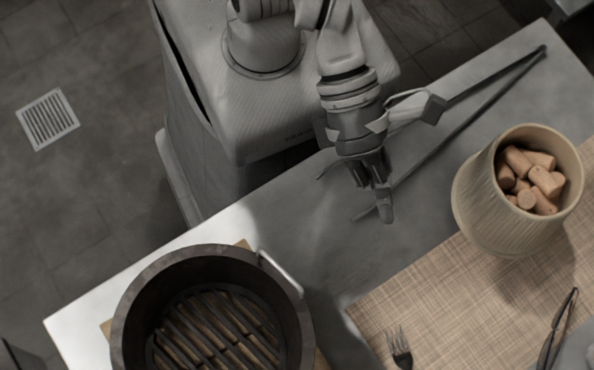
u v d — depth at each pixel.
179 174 1.693
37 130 1.950
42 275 1.812
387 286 0.985
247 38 0.944
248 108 1.007
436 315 0.974
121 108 1.987
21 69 2.015
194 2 1.061
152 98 2.003
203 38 1.042
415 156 1.056
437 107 0.672
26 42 2.047
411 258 1.002
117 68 2.030
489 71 1.114
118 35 2.068
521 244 0.950
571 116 1.095
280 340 0.892
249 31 0.938
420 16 2.145
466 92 1.095
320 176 1.030
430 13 2.151
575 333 0.976
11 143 1.934
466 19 2.152
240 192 1.269
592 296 0.994
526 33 1.143
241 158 1.063
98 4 2.103
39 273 1.813
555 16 1.905
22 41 2.047
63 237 1.851
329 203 1.024
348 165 0.695
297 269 0.988
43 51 2.039
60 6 2.095
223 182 1.288
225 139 1.029
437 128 1.074
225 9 1.059
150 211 1.889
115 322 0.811
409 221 1.021
